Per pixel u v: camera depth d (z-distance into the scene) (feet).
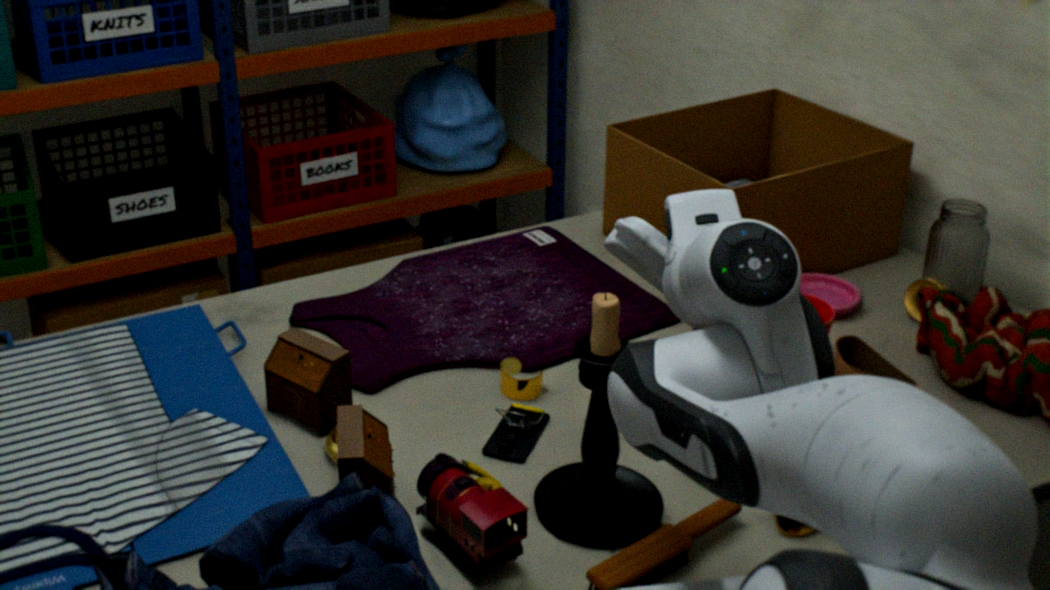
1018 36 6.184
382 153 10.146
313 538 4.456
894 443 2.217
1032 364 5.291
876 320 6.306
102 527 4.857
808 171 6.387
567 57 10.178
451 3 9.751
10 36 9.712
